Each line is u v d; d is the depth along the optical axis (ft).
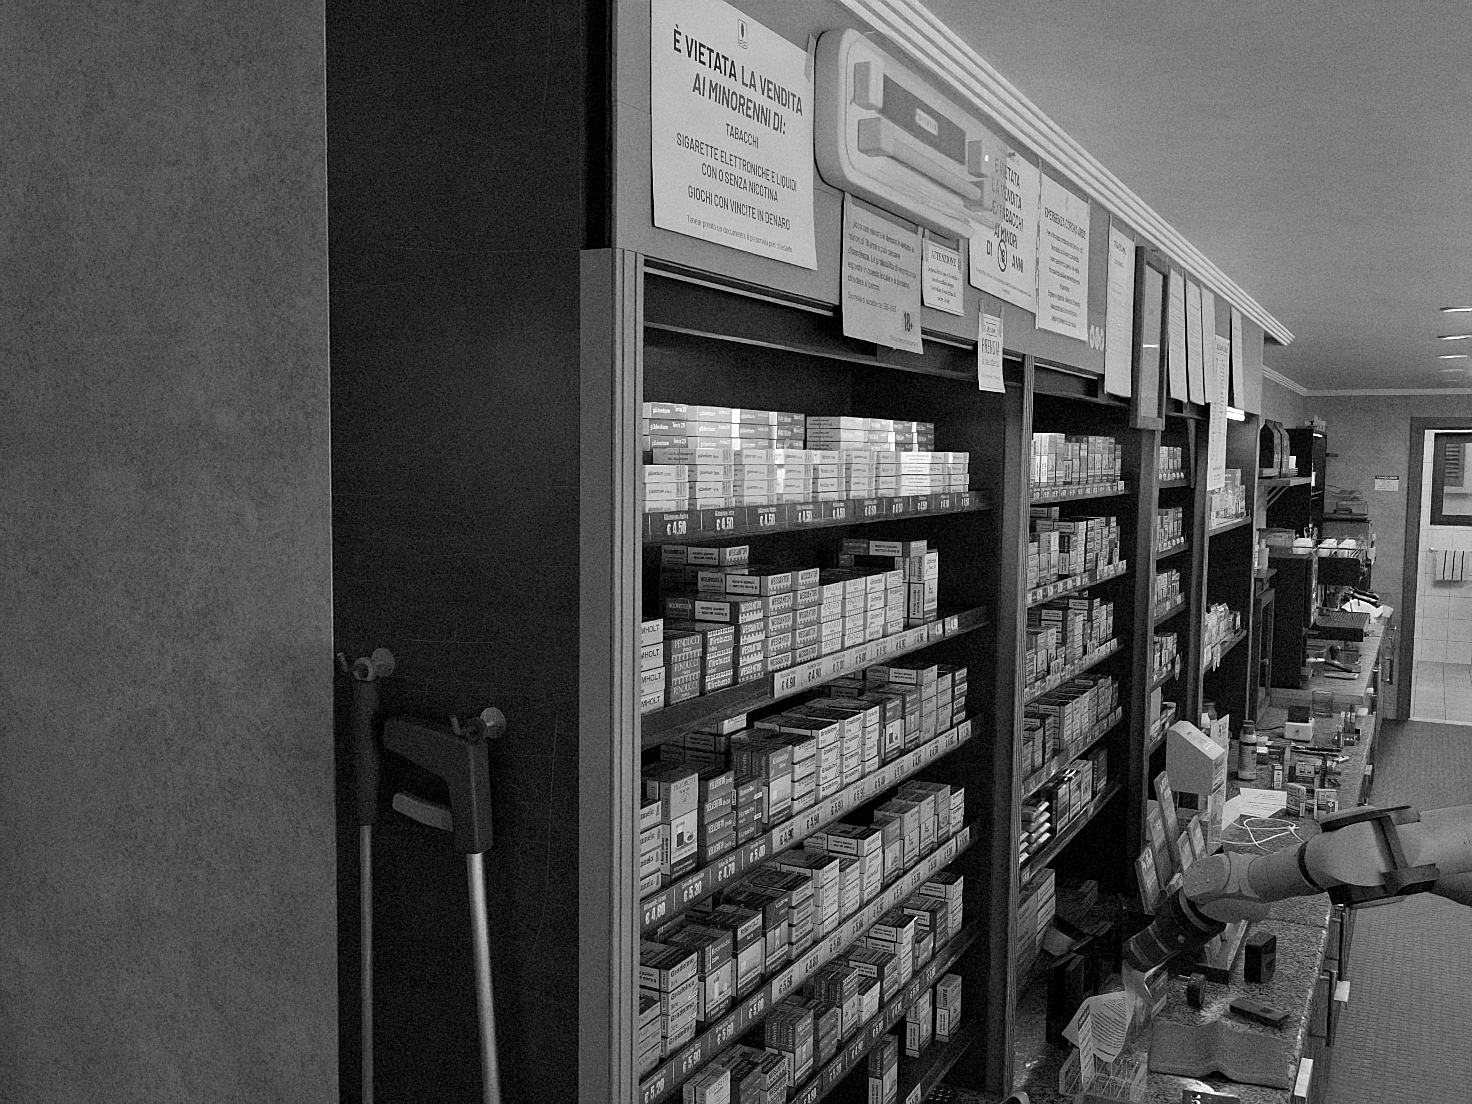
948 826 6.405
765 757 4.608
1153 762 12.406
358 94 3.630
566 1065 3.498
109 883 4.358
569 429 3.364
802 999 5.304
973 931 6.778
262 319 3.857
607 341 3.292
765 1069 4.754
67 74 4.202
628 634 3.390
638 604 3.426
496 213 3.431
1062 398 9.991
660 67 3.396
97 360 4.220
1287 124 6.356
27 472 4.428
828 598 4.991
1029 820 7.876
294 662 3.883
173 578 4.113
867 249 4.645
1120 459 9.524
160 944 4.254
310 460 3.800
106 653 4.291
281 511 3.869
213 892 4.116
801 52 4.124
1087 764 9.082
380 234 3.624
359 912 3.825
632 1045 3.493
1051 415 10.039
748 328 4.073
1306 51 5.214
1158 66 5.435
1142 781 9.886
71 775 4.418
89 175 4.182
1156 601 11.073
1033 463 7.482
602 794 3.387
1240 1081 7.036
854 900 5.381
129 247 4.113
